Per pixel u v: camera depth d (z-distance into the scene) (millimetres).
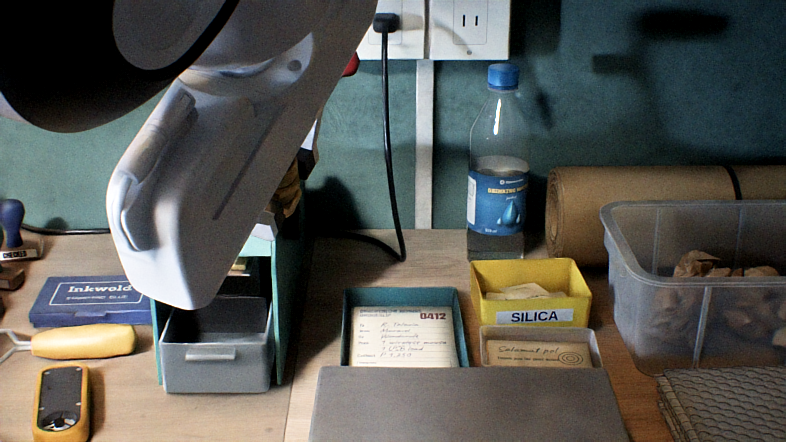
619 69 1135
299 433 832
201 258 435
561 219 1042
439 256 1131
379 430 748
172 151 414
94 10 264
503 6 1060
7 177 1179
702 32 1119
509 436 741
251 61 400
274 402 872
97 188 1185
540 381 808
